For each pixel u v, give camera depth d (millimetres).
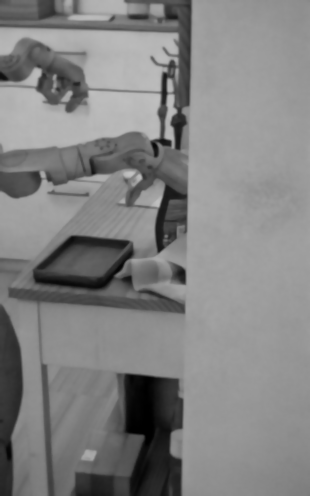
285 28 957
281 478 1197
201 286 1104
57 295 1552
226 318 1115
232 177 1038
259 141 1014
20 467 2378
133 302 1528
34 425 1694
